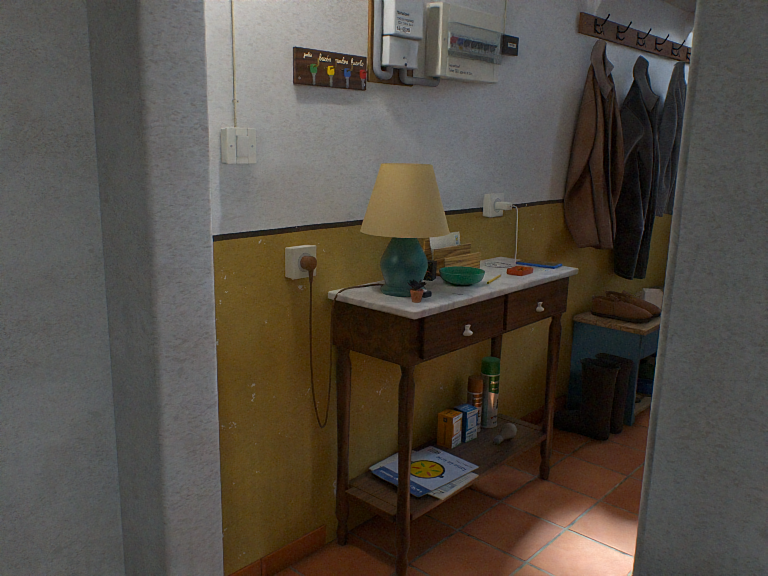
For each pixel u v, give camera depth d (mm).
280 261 1840
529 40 2572
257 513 1924
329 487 2133
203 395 1473
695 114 634
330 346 1971
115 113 1345
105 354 1509
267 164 1755
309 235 1903
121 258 1417
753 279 623
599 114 2868
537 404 3098
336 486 2122
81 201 1416
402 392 1866
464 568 2055
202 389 1469
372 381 2209
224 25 1598
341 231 1993
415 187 1841
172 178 1336
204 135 1373
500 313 2108
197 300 1423
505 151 2573
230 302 1738
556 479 2611
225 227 1690
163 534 1471
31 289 1369
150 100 1276
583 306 3298
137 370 1443
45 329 1403
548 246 2937
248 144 1667
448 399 2554
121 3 1272
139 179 1321
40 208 1357
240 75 1652
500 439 2441
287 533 2026
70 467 1490
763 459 640
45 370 1416
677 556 709
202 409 1477
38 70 1313
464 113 2342
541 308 2274
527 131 2666
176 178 1343
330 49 1850
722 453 664
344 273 2031
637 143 3223
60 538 1499
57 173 1371
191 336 1426
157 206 1321
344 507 2120
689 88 637
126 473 1550
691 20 3658
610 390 2905
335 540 2182
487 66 2291
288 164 1806
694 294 659
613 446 2907
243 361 1799
